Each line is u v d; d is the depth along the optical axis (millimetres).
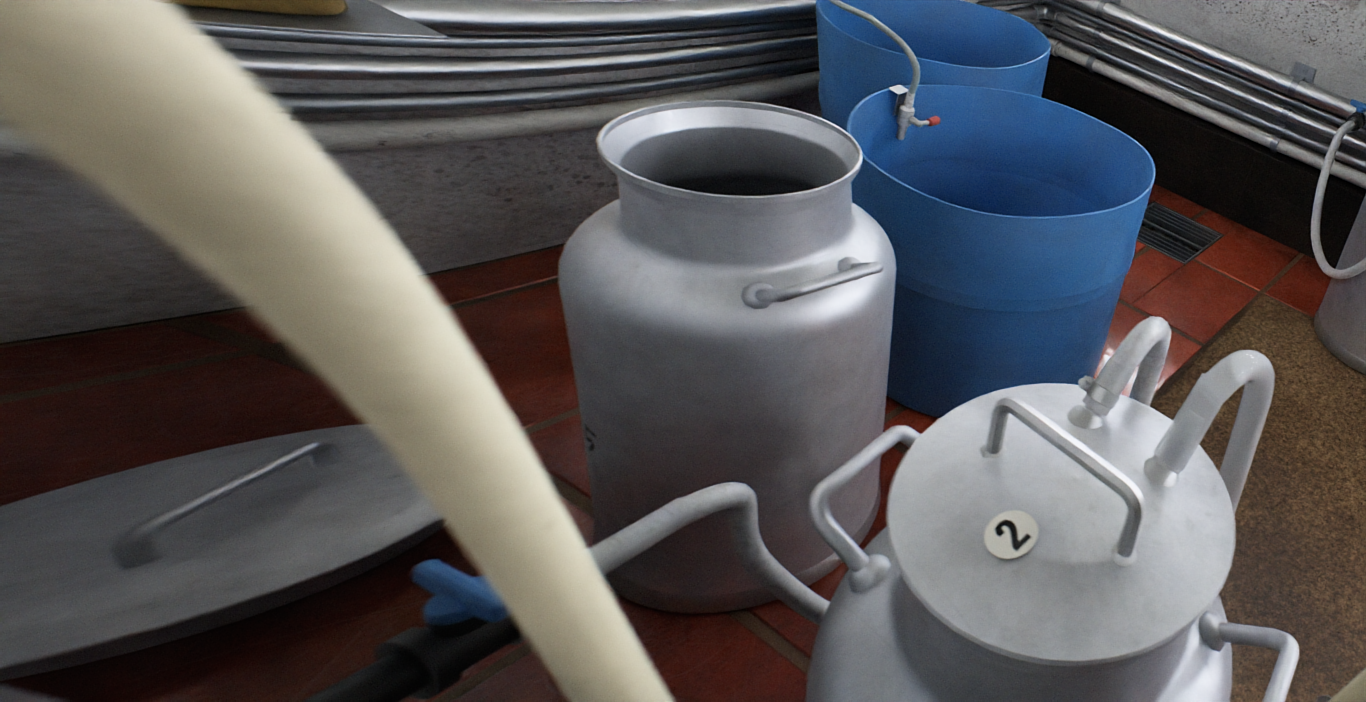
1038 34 1857
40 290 1271
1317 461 1580
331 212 187
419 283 202
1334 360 1900
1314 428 1664
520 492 232
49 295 1275
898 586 585
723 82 1715
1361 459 1619
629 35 1496
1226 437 1571
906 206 1202
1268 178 2304
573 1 1437
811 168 1025
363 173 1354
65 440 1180
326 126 1261
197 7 1084
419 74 1294
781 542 1034
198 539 1024
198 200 179
